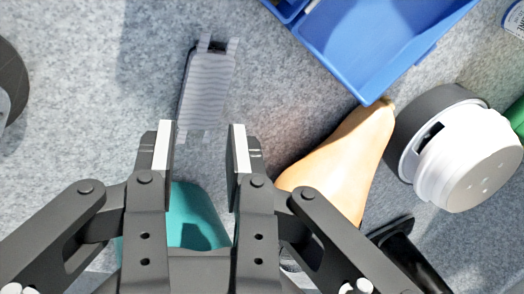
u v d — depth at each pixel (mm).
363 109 286
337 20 231
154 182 140
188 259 117
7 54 172
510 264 458
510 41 331
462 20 290
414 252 432
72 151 222
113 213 135
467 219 502
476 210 498
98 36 189
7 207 227
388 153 338
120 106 217
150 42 201
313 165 280
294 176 280
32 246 111
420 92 323
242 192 143
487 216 488
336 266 131
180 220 239
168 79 219
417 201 449
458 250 498
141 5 188
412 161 320
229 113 252
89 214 127
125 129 227
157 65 211
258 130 273
